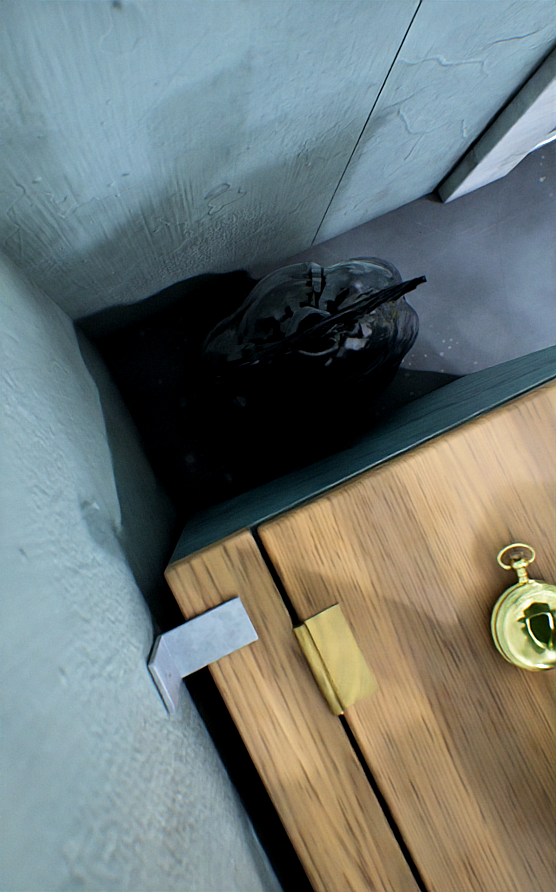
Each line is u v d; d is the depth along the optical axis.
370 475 0.364
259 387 0.597
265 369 0.585
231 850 0.299
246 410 0.631
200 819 0.272
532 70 0.585
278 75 0.390
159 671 0.306
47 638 0.199
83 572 0.272
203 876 0.241
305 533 0.359
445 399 0.603
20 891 0.126
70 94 0.317
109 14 0.278
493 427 0.369
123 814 0.193
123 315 0.731
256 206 0.591
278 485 0.547
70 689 0.198
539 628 0.351
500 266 0.851
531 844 0.365
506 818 0.364
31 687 0.172
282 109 0.434
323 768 0.357
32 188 0.384
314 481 0.441
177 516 0.789
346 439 0.714
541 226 0.857
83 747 0.187
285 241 0.748
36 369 0.371
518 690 0.366
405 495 0.364
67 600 0.235
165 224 0.532
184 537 0.490
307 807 0.355
